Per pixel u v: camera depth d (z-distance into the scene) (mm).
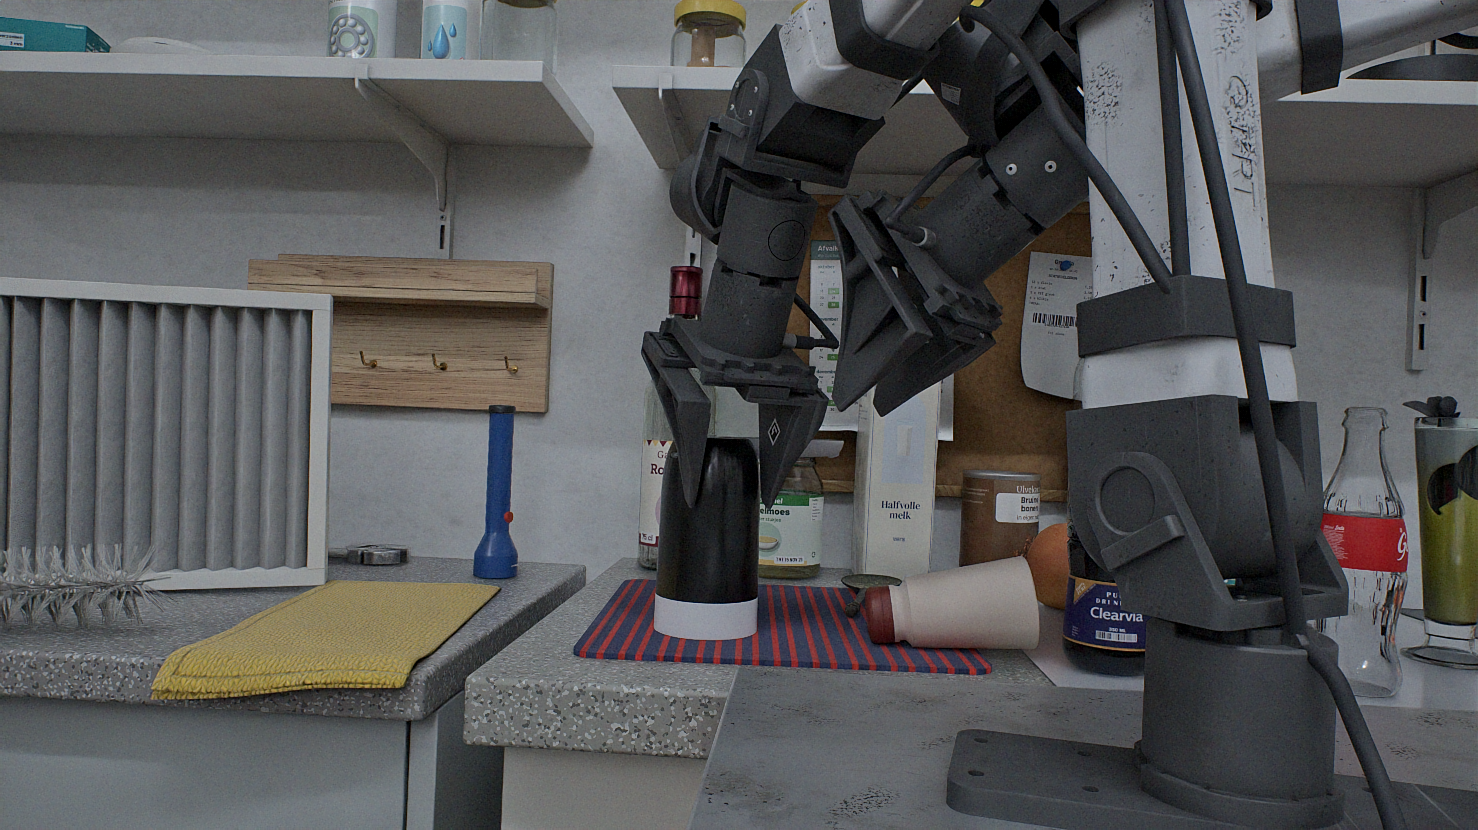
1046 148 536
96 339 815
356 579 912
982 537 946
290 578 841
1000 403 1023
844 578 890
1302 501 360
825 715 463
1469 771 421
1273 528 329
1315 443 368
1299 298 1014
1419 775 413
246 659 603
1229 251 323
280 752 634
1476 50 1004
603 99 1059
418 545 1070
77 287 793
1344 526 599
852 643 673
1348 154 887
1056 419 1020
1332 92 751
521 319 1049
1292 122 804
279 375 848
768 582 929
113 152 1093
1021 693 515
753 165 595
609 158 1059
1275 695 329
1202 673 339
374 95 879
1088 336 382
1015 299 1023
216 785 636
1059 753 392
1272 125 814
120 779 640
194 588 819
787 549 940
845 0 530
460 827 682
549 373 1059
